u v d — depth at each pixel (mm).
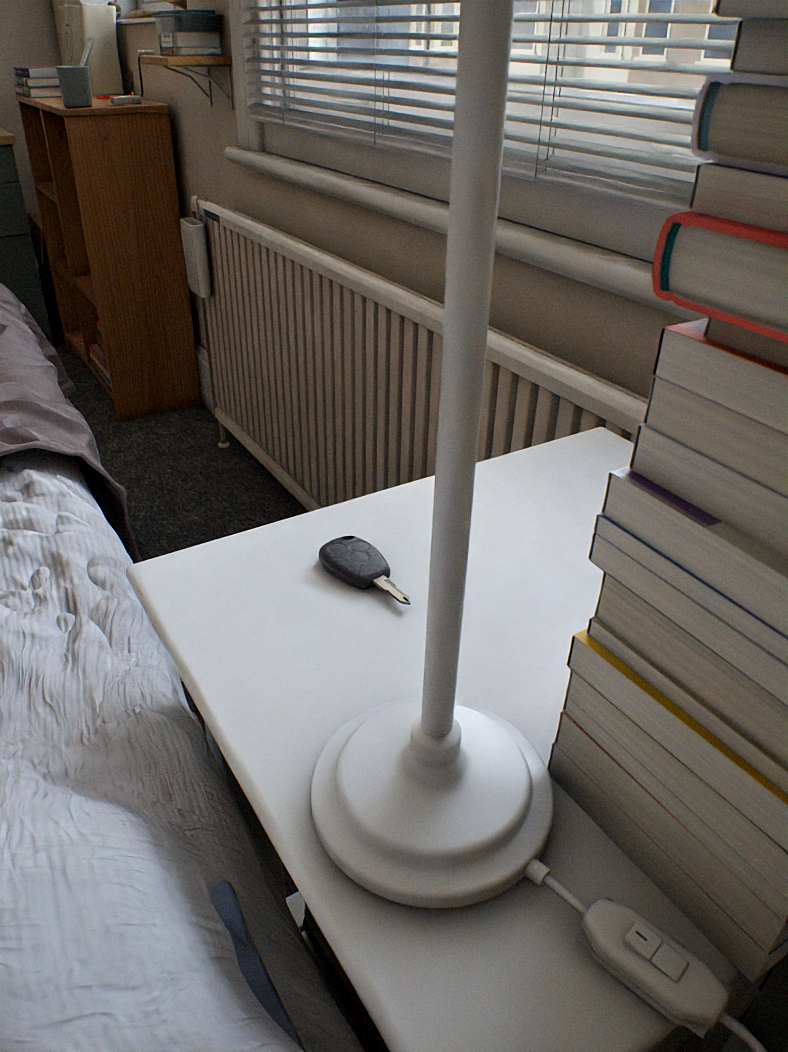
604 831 362
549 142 910
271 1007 348
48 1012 269
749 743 271
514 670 455
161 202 2110
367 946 315
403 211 1186
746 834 278
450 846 326
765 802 267
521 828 343
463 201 221
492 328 1088
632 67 779
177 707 563
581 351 1006
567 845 356
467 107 208
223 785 525
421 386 1165
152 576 526
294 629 483
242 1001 335
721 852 297
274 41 1497
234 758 398
